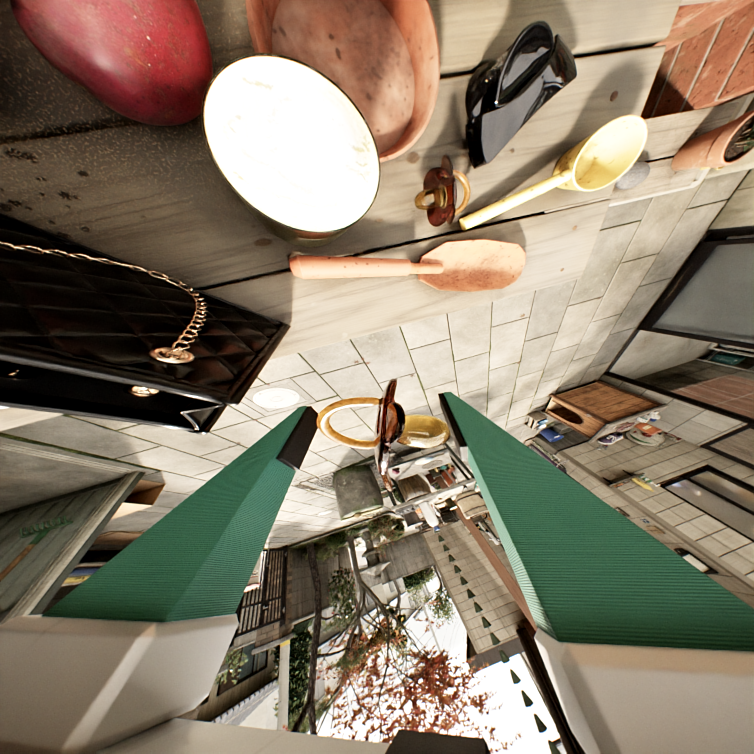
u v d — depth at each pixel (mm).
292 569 4257
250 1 113
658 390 2126
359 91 153
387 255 240
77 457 1291
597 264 1315
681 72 539
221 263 206
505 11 149
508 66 149
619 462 2928
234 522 50
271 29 128
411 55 148
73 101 130
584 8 157
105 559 2262
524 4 149
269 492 62
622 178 596
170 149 152
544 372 2098
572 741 1837
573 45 168
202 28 107
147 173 157
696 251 1441
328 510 3405
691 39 507
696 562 2136
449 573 5374
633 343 2166
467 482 1935
